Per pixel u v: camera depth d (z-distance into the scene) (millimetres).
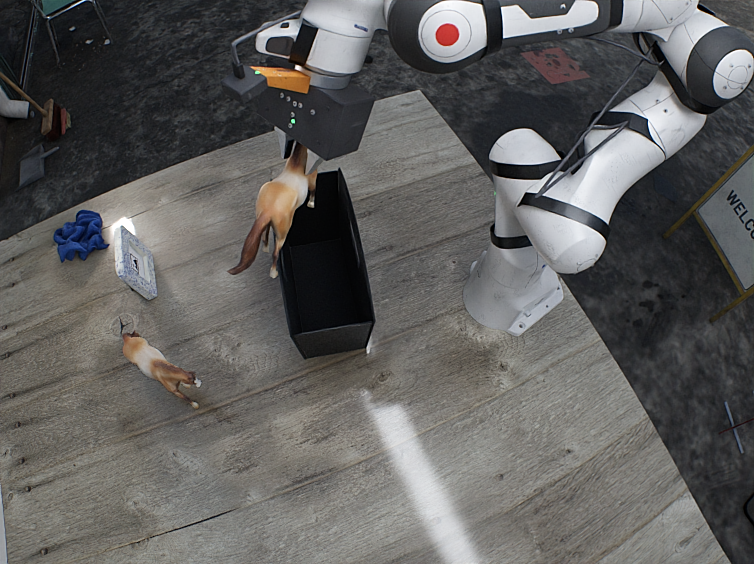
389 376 920
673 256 2074
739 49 450
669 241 2117
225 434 849
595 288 1969
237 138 2338
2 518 716
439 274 1035
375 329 967
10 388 854
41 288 981
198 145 2311
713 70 470
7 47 2757
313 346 844
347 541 764
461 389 910
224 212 1100
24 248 1036
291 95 558
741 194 1698
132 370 900
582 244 633
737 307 1944
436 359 940
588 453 848
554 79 2691
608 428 872
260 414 872
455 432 868
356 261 857
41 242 1046
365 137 1233
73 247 975
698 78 493
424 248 1067
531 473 830
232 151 1199
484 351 951
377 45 2777
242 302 987
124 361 908
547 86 2649
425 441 859
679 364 1796
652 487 808
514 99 2562
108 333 936
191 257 1037
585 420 881
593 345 962
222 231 1073
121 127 2390
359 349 945
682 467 1576
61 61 2774
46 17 2419
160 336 940
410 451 849
